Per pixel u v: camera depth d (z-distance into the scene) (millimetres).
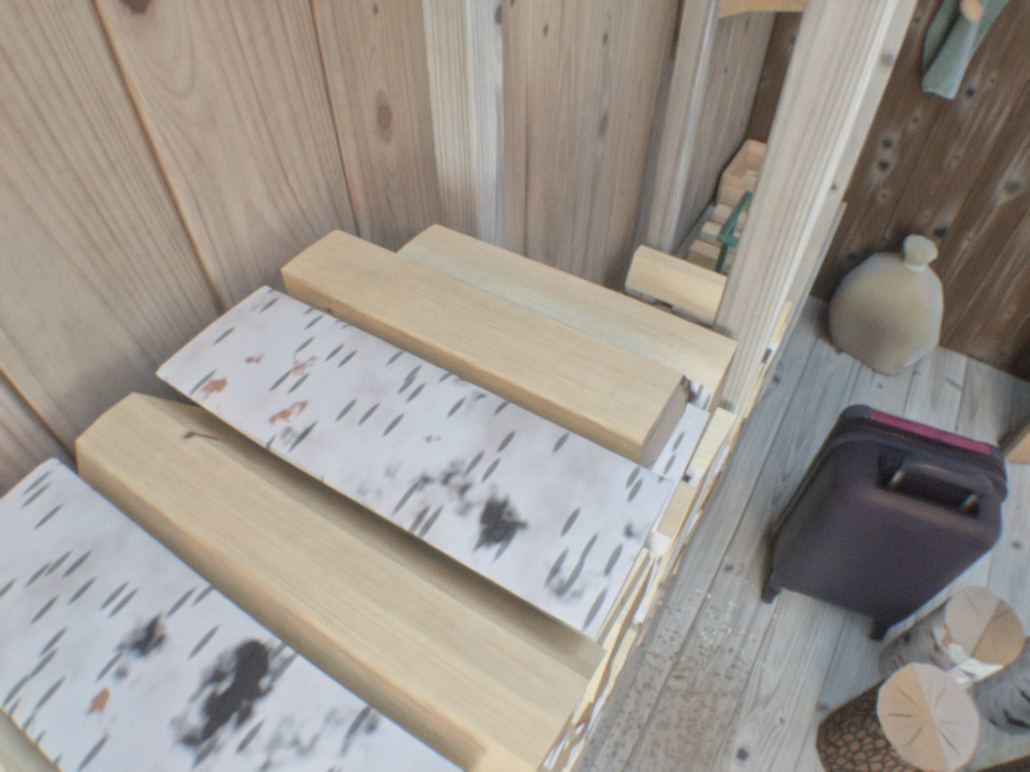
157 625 281
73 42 308
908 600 1286
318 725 256
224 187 433
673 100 1020
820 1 318
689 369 469
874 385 1964
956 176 1704
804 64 344
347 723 257
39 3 285
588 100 885
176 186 400
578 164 949
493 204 579
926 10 1482
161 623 282
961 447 1172
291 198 492
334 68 474
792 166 388
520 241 885
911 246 1741
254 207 463
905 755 1036
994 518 1090
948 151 1674
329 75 474
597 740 1338
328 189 523
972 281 1871
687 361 473
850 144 915
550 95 782
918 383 1968
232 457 346
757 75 1788
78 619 281
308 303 447
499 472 334
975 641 1159
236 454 356
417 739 257
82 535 309
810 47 337
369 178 564
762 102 1877
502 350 390
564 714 259
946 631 1185
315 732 254
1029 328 1856
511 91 704
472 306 414
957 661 1172
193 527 315
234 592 311
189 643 276
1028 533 1626
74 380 392
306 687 266
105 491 348
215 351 389
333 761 247
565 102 825
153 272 413
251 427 354
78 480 333
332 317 413
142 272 405
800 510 1358
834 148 366
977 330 1962
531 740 254
